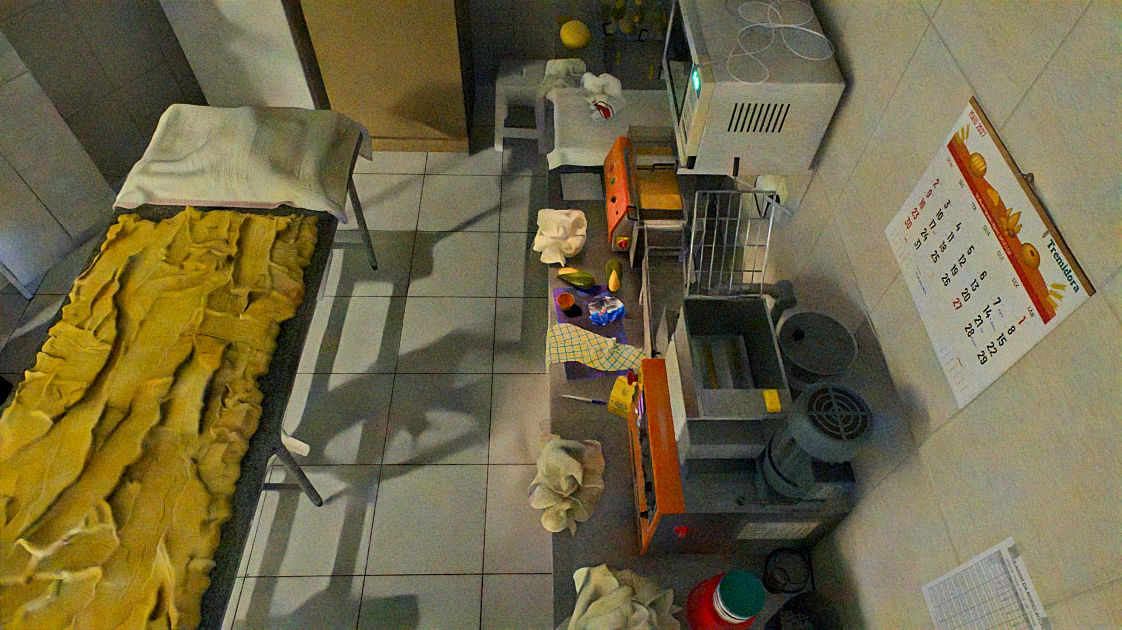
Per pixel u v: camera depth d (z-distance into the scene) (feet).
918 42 4.339
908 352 4.424
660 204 7.817
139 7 11.295
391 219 11.928
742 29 5.493
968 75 3.839
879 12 4.831
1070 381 3.102
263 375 6.813
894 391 4.593
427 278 11.159
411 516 8.785
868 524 4.943
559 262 8.184
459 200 12.267
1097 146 2.965
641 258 8.112
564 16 11.450
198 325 7.048
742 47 5.327
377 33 10.769
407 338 10.437
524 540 8.649
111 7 10.912
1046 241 3.239
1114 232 2.876
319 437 9.404
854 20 5.206
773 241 6.918
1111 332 2.887
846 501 4.980
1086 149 3.023
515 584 8.326
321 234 7.976
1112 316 2.883
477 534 8.675
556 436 6.391
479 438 9.474
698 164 5.731
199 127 8.424
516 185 12.552
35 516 5.806
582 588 5.581
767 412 4.382
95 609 5.422
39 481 6.044
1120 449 2.843
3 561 5.582
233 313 7.162
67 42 10.570
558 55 10.774
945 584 4.019
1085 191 3.026
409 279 11.134
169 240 7.714
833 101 5.234
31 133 9.733
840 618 5.390
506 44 13.558
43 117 9.780
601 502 6.076
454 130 12.352
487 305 10.868
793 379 4.845
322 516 8.748
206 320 7.099
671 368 5.384
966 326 3.819
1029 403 3.354
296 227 7.845
